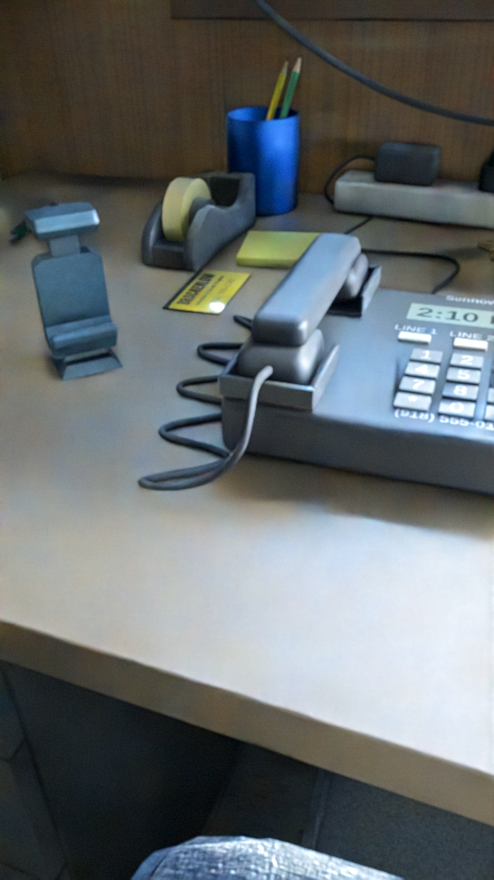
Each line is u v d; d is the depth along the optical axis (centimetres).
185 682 30.9
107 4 86.3
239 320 58.8
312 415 40.3
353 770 29.9
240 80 85.4
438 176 83.1
